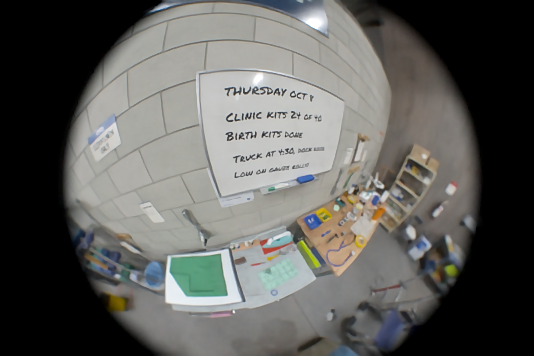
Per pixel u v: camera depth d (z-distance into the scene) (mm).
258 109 357
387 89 548
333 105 464
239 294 401
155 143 227
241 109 331
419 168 627
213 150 375
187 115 253
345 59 258
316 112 458
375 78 390
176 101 196
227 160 426
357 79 380
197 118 281
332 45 186
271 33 131
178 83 156
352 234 741
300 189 775
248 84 277
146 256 419
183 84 172
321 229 851
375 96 550
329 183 942
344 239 716
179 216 454
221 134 355
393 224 1129
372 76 370
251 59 212
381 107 711
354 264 986
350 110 544
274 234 874
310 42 181
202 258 581
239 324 374
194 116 270
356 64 284
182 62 106
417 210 668
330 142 626
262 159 498
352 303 443
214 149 374
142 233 326
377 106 659
